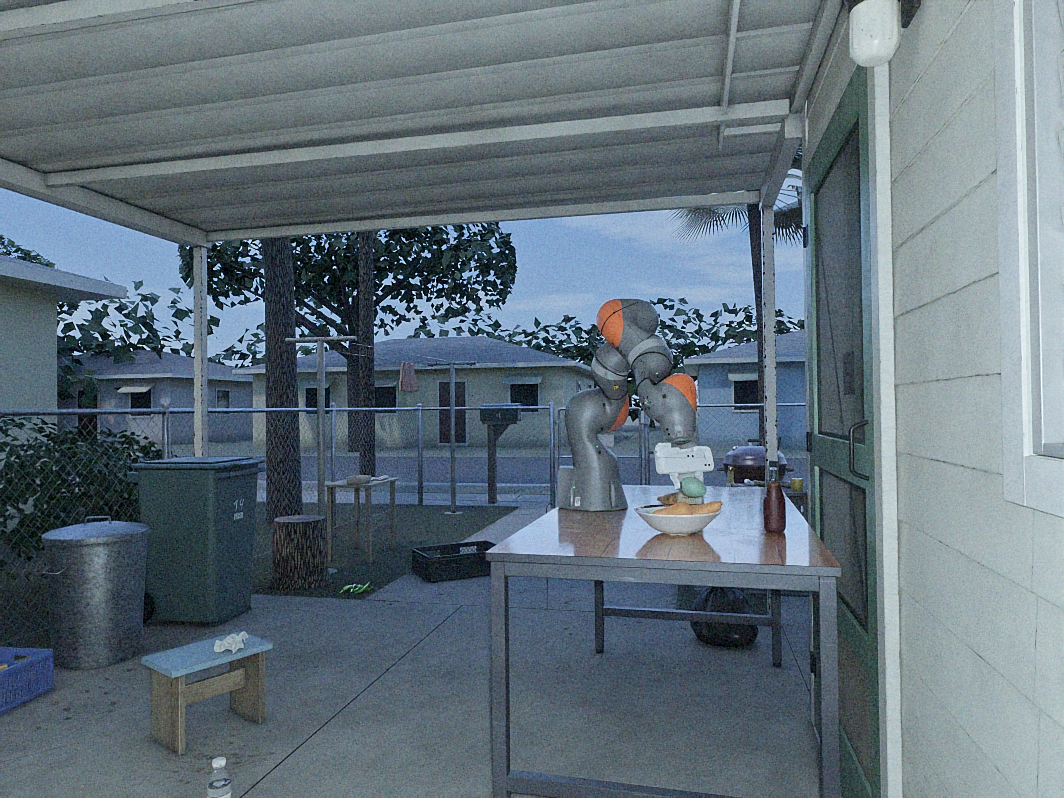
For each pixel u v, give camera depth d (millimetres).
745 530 2153
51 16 2041
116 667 3301
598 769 2321
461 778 2274
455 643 3586
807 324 2630
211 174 3578
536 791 1838
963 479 1240
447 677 3133
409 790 2206
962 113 1222
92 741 2559
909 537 1553
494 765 1868
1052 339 953
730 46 2253
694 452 2153
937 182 1338
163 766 2373
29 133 3029
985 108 1124
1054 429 951
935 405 1373
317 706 2841
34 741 2565
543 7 2166
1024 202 990
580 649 3477
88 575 3278
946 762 1333
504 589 1868
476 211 4353
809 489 2632
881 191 1632
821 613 1670
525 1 2132
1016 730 1044
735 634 3446
